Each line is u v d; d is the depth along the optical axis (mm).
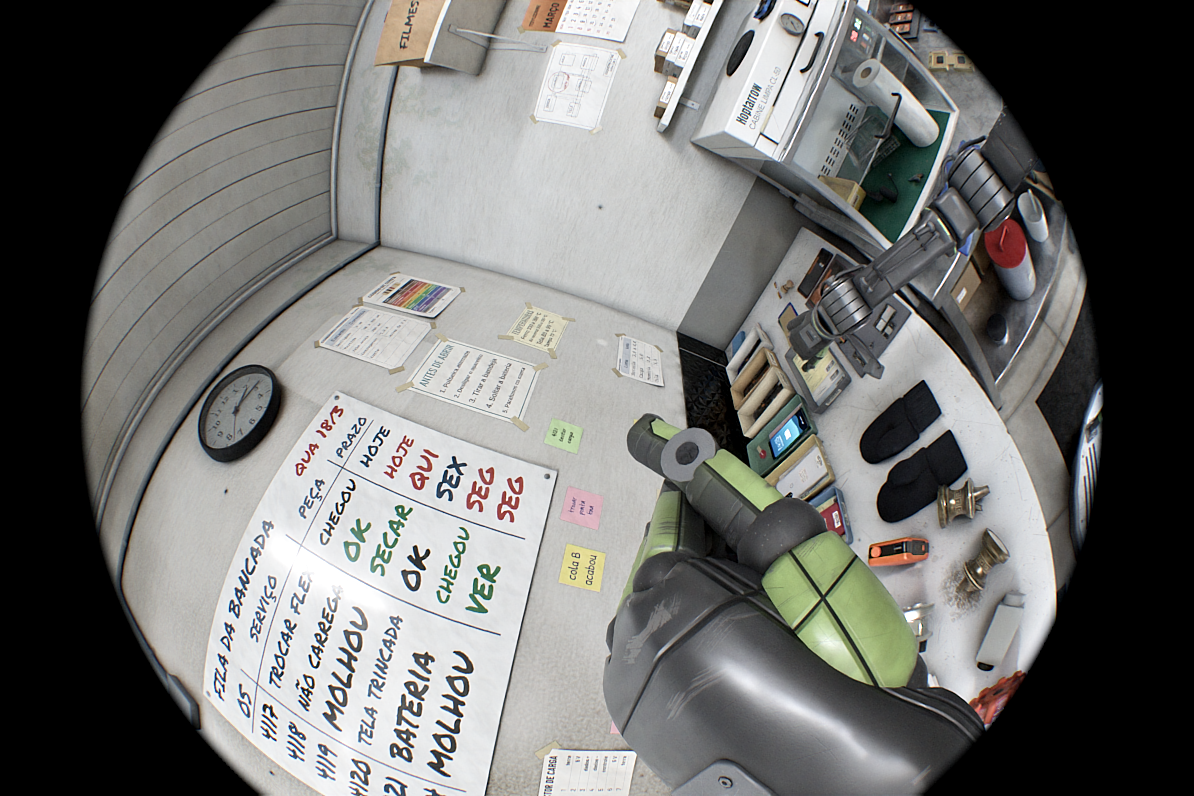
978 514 178
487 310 940
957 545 199
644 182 836
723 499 69
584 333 1003
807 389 679
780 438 728
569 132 744
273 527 341
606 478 667
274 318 633
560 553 528
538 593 467
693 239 942
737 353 1022
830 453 556
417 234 1028
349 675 254
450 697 299
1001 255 241
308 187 705
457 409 666
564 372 850
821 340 424
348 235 1022
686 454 84
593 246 1017
